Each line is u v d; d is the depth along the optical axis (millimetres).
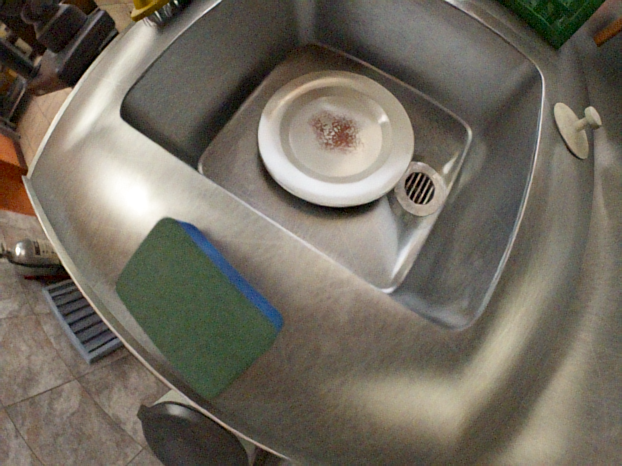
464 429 129
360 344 142
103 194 158
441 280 228
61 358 500
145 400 670
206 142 348
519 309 140
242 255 150
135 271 118
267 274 148
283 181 321
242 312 115
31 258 577
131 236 153
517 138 199
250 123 365
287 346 143
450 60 265
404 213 343
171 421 417
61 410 334
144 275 118
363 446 131
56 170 165
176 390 128
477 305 151
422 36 256
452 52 250
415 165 350
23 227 765
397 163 324
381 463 128
